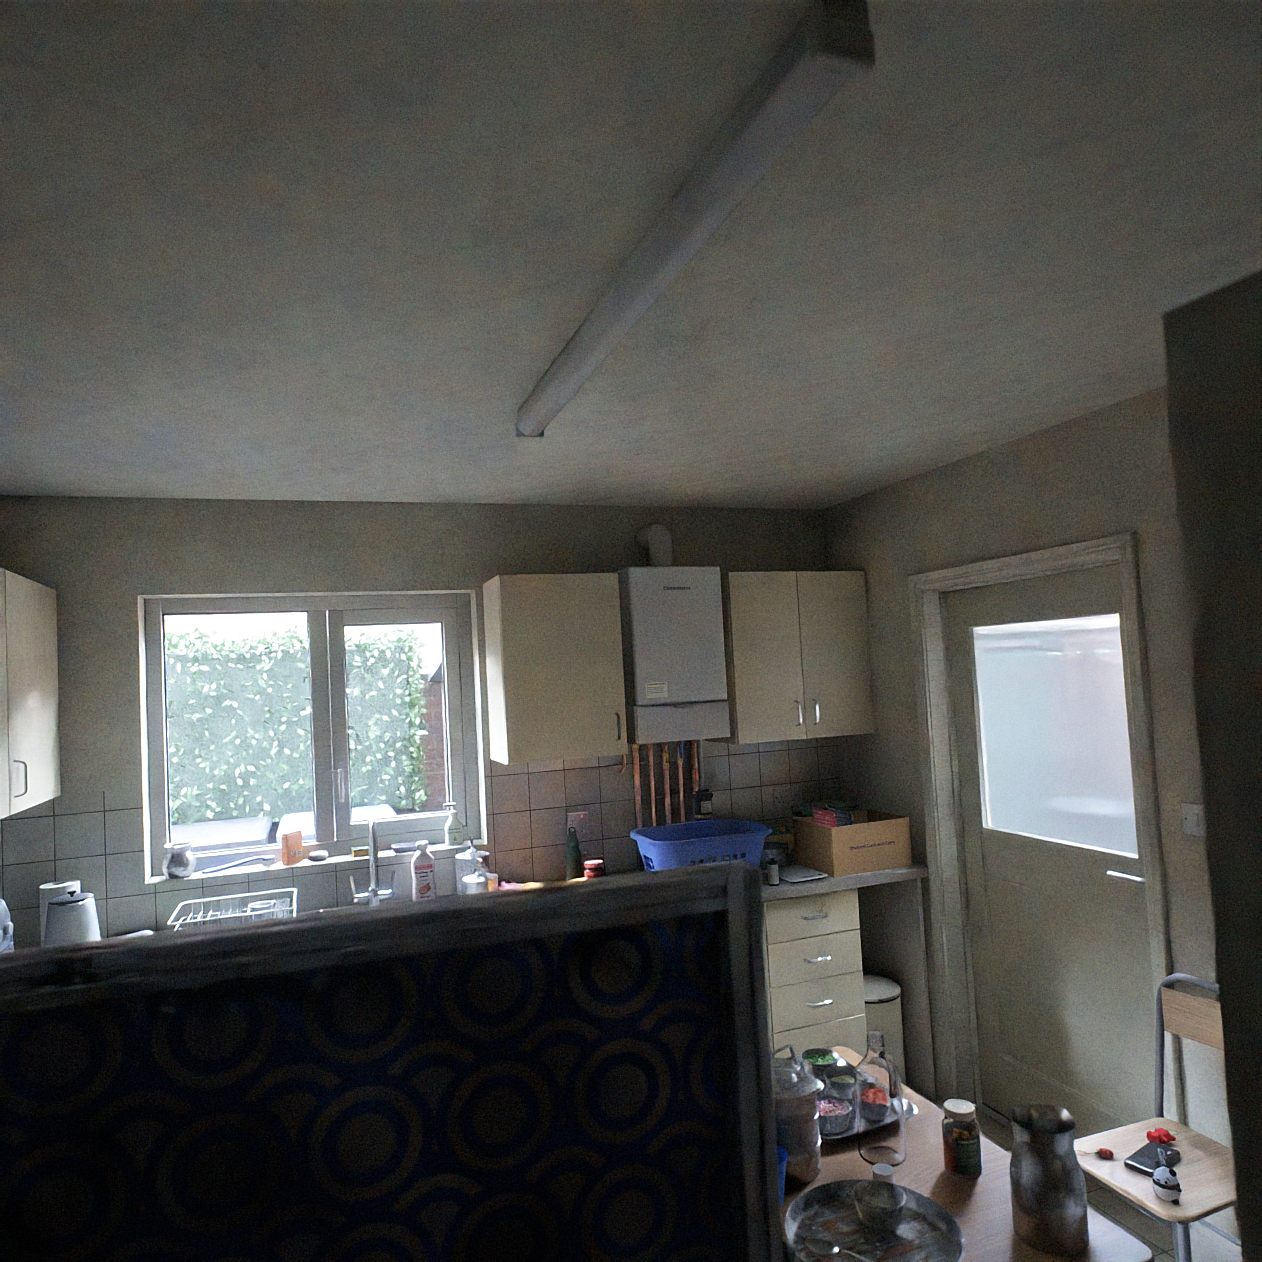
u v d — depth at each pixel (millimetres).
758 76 1086
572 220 1403
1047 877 3045
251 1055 812
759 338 1945
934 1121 1844
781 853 3545
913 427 2754
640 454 2906
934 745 3424
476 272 1562
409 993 856
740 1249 926
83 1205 765
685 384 2228
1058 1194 1411
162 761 3214
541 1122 887
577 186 1307
